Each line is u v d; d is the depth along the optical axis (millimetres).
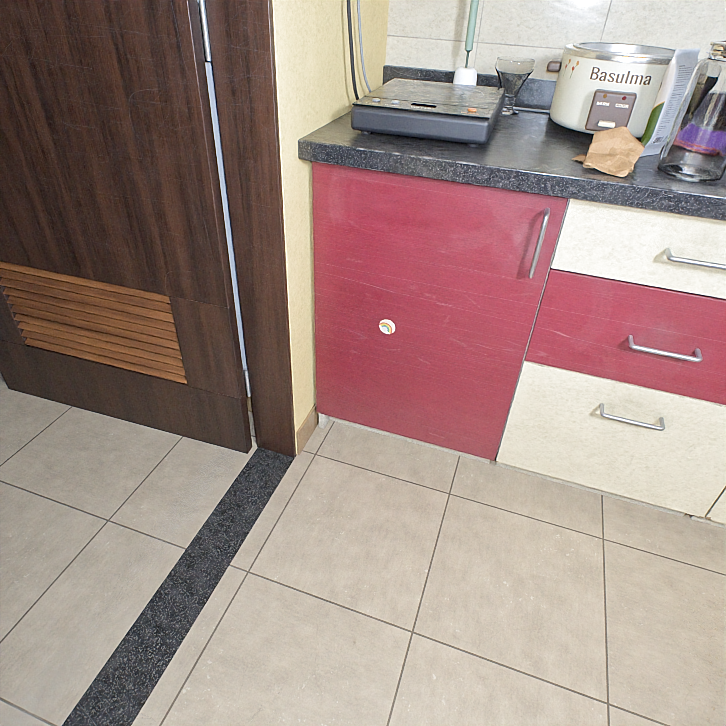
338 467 1493
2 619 1117
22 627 1106
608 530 1355
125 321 1367
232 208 1105
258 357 1331
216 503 1378
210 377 1369
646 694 1045
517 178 963
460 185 1039
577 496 1440
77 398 1609
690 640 1135
